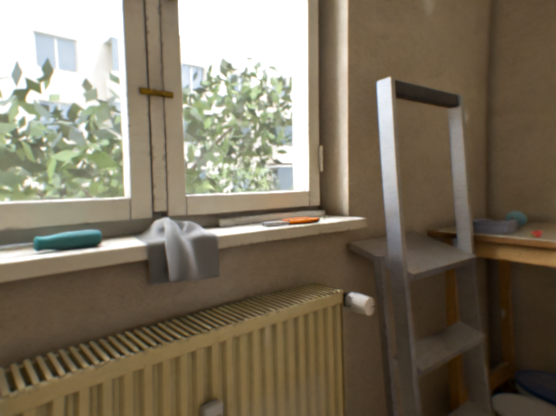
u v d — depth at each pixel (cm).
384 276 108.3
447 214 161.5
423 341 118.2
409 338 105.0
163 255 75.2
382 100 108.5
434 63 153.0
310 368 92.5
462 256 126.2
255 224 102.9
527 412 140.7
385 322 107.3
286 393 88.5
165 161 91.0
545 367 172.2
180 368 71.2
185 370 71.9
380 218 132.7
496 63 180.3
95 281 74.7
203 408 72.9
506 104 177.5
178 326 80.5
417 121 146.3
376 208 131.2
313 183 122.0
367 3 126.2
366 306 97.7
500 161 179.9
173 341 70.3
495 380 165.5
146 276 80.9
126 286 78.3
